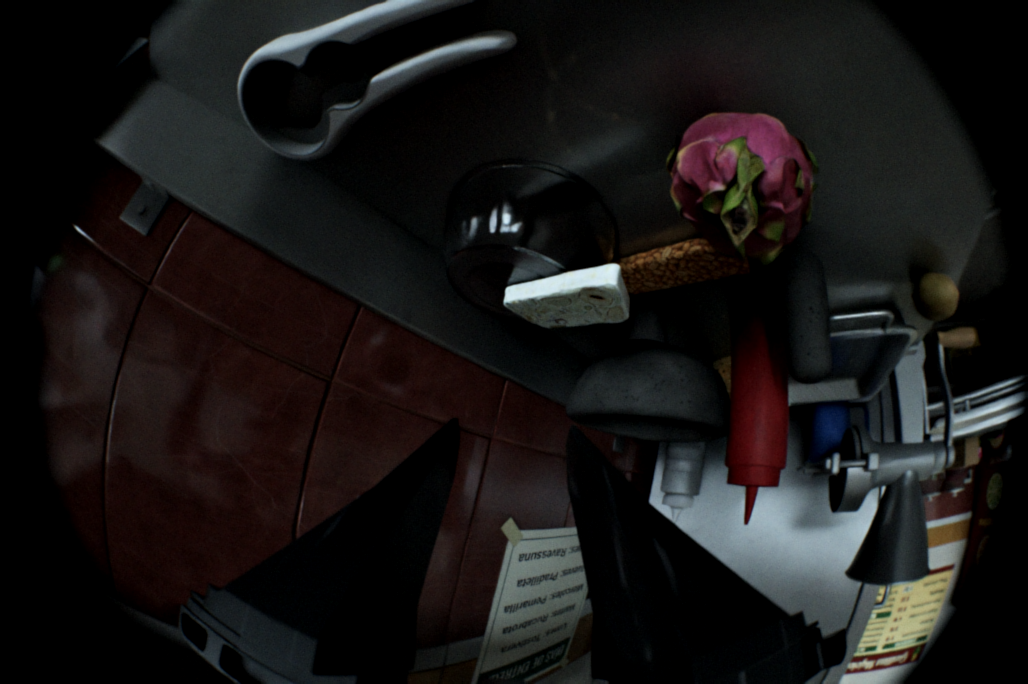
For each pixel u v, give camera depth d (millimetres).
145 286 106
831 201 121
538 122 154
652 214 202
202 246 148
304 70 101
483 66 121
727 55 79
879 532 145
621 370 278
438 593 285
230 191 151
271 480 186
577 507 81
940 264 81
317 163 201
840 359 277
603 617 56
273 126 141
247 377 182
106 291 70
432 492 71
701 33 74
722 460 583
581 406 295
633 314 344
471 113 154
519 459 402
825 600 266
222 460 155
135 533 65
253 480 174
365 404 262
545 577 419
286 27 73
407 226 279
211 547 126
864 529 278
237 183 154
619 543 53
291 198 196
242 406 177
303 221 206
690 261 216
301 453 211
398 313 276
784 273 165
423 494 64
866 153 76
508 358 377
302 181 201
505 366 372
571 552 472
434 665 253
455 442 91
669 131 136
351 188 232
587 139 159
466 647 294
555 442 460
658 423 383
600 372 296
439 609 281
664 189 178
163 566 78
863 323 180
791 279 159
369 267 255
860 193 101
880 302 165
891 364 186
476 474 349
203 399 150
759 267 210
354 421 252
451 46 93
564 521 469
